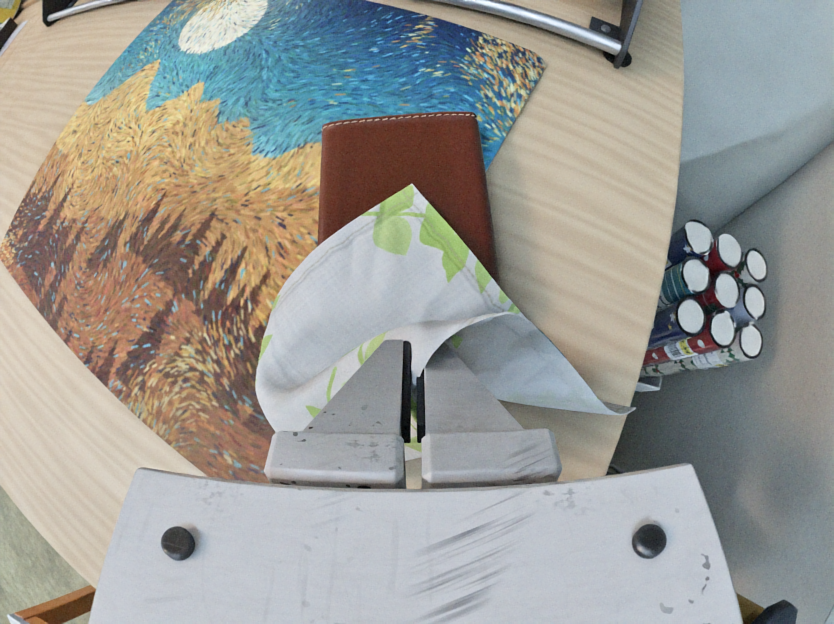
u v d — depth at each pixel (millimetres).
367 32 246
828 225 368
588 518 61
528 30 244
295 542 59
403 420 99
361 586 54
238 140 234
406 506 65
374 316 191
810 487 290
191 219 226
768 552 310
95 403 211
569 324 206
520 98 229
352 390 102
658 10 249
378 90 235
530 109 230
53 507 199
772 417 417
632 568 53
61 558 1028
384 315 191
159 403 207
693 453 589
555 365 140
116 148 243
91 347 215
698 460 565
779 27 267
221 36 257
